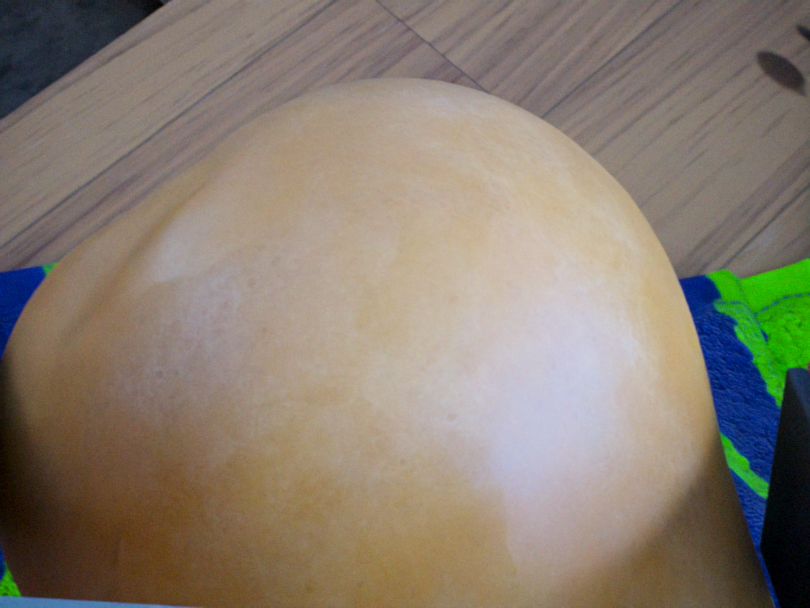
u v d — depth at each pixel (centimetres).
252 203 18.1
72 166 44.3
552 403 17.9
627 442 18.4
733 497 19.8
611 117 47.4
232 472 17.4
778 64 49.0
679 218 46.3
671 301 19.5
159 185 44.5
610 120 47.3
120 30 159.4
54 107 45.0
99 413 18.0
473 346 17.7
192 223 18.2
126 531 17.9
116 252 19.1
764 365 43.0
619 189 20.1
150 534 17.8
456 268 17.8
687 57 48.7
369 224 17.8
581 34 48.5
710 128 47.7
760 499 36.4
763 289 45.1
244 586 17.6
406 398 17.4
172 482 17.6
